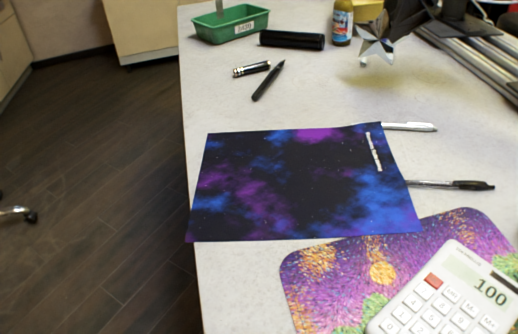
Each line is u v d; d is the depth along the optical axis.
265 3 1.130
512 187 0.424
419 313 0.295
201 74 0.735
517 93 0.547
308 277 0.352
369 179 0.456
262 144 0.529
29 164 1.867
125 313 1.156
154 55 2.635
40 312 1.159
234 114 0.602
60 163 1.850
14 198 1.651
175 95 2.333
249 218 0.420
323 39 0.780
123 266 1.311
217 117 0.599
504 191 0.420
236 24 0.850
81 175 1.756
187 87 0.693
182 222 1.470
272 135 0.544
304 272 0.357
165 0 2.383
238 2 1.164
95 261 1.333
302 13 1.019
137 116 2.164
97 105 2.327
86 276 1.279
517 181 0.431
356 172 0.467
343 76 0.685
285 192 0.448
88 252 1.369
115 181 1.701
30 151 1.968
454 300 0.296
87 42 3.013
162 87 2.442
